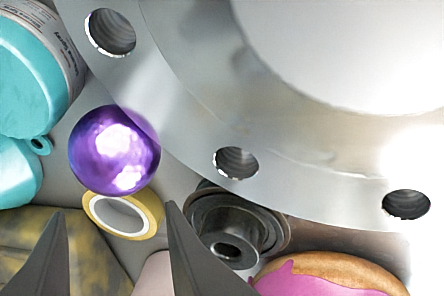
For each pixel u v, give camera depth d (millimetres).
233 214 218
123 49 172
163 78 170
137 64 169
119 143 188
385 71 141
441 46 130
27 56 170
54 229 128
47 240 123
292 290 232
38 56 174
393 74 141
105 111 195
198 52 156
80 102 224
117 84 178
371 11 129
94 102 221
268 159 185
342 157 171
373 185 179
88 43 168
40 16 181
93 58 172
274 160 184
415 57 135
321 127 164
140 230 269
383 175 172
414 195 195
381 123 155
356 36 136
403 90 144
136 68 170
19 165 253
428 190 173
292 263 239
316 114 160
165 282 277
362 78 145
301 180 188
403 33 131
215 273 111
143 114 186
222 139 184
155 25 153
